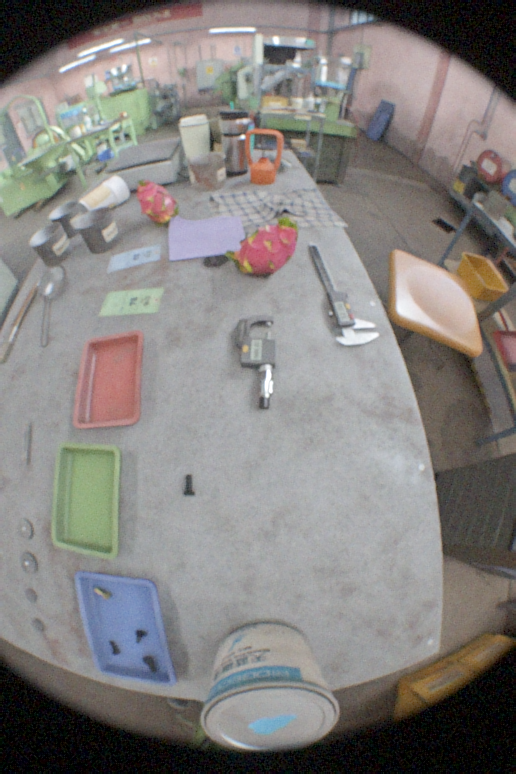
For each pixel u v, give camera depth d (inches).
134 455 11.52
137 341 14.07
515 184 44.29
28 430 11.62
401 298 32.20
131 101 115.97
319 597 8.50
